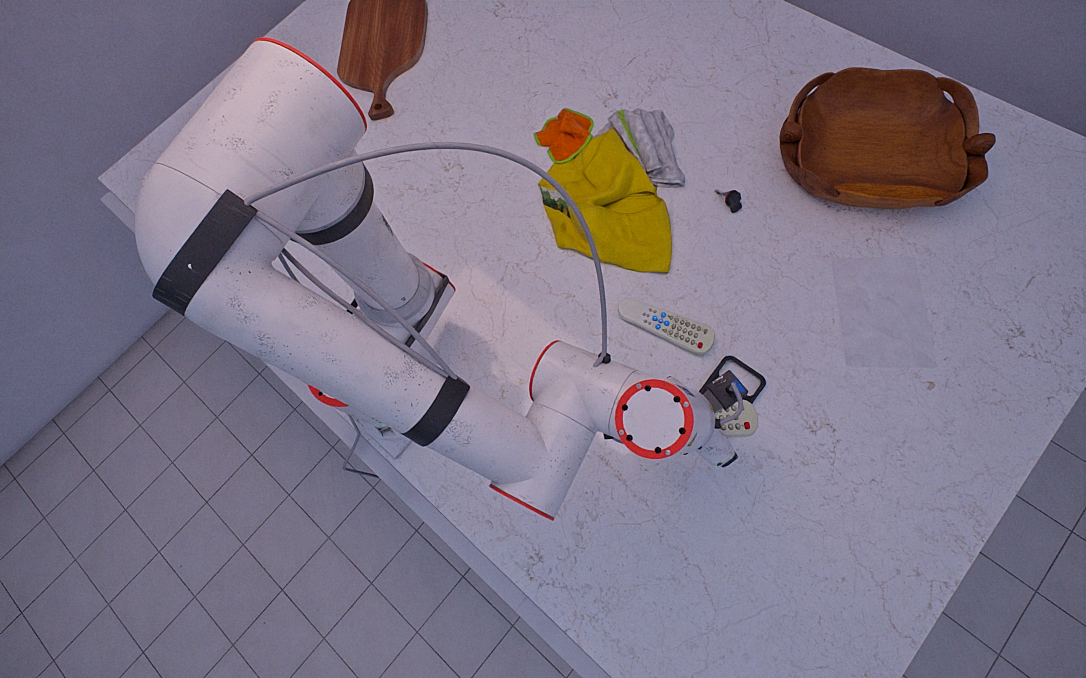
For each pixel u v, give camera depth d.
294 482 1.812
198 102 1.338
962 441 0.904
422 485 0.977
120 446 1.922
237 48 1.702
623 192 1.087
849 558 0.867
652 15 1.271
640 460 0.950
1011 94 1.284
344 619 1.658
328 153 0.495
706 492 0.922
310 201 0.504
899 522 0.875
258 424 1.892
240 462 1.855
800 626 0.844
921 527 0.870
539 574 0.909
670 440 0.544
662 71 1.216
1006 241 1.006
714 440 0.696
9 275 1.601
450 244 1.130
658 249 1.054
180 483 1.854
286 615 1.680
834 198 1.025
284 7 1.737
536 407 0.611
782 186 1.091
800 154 1.041
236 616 1.695
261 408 1.910
